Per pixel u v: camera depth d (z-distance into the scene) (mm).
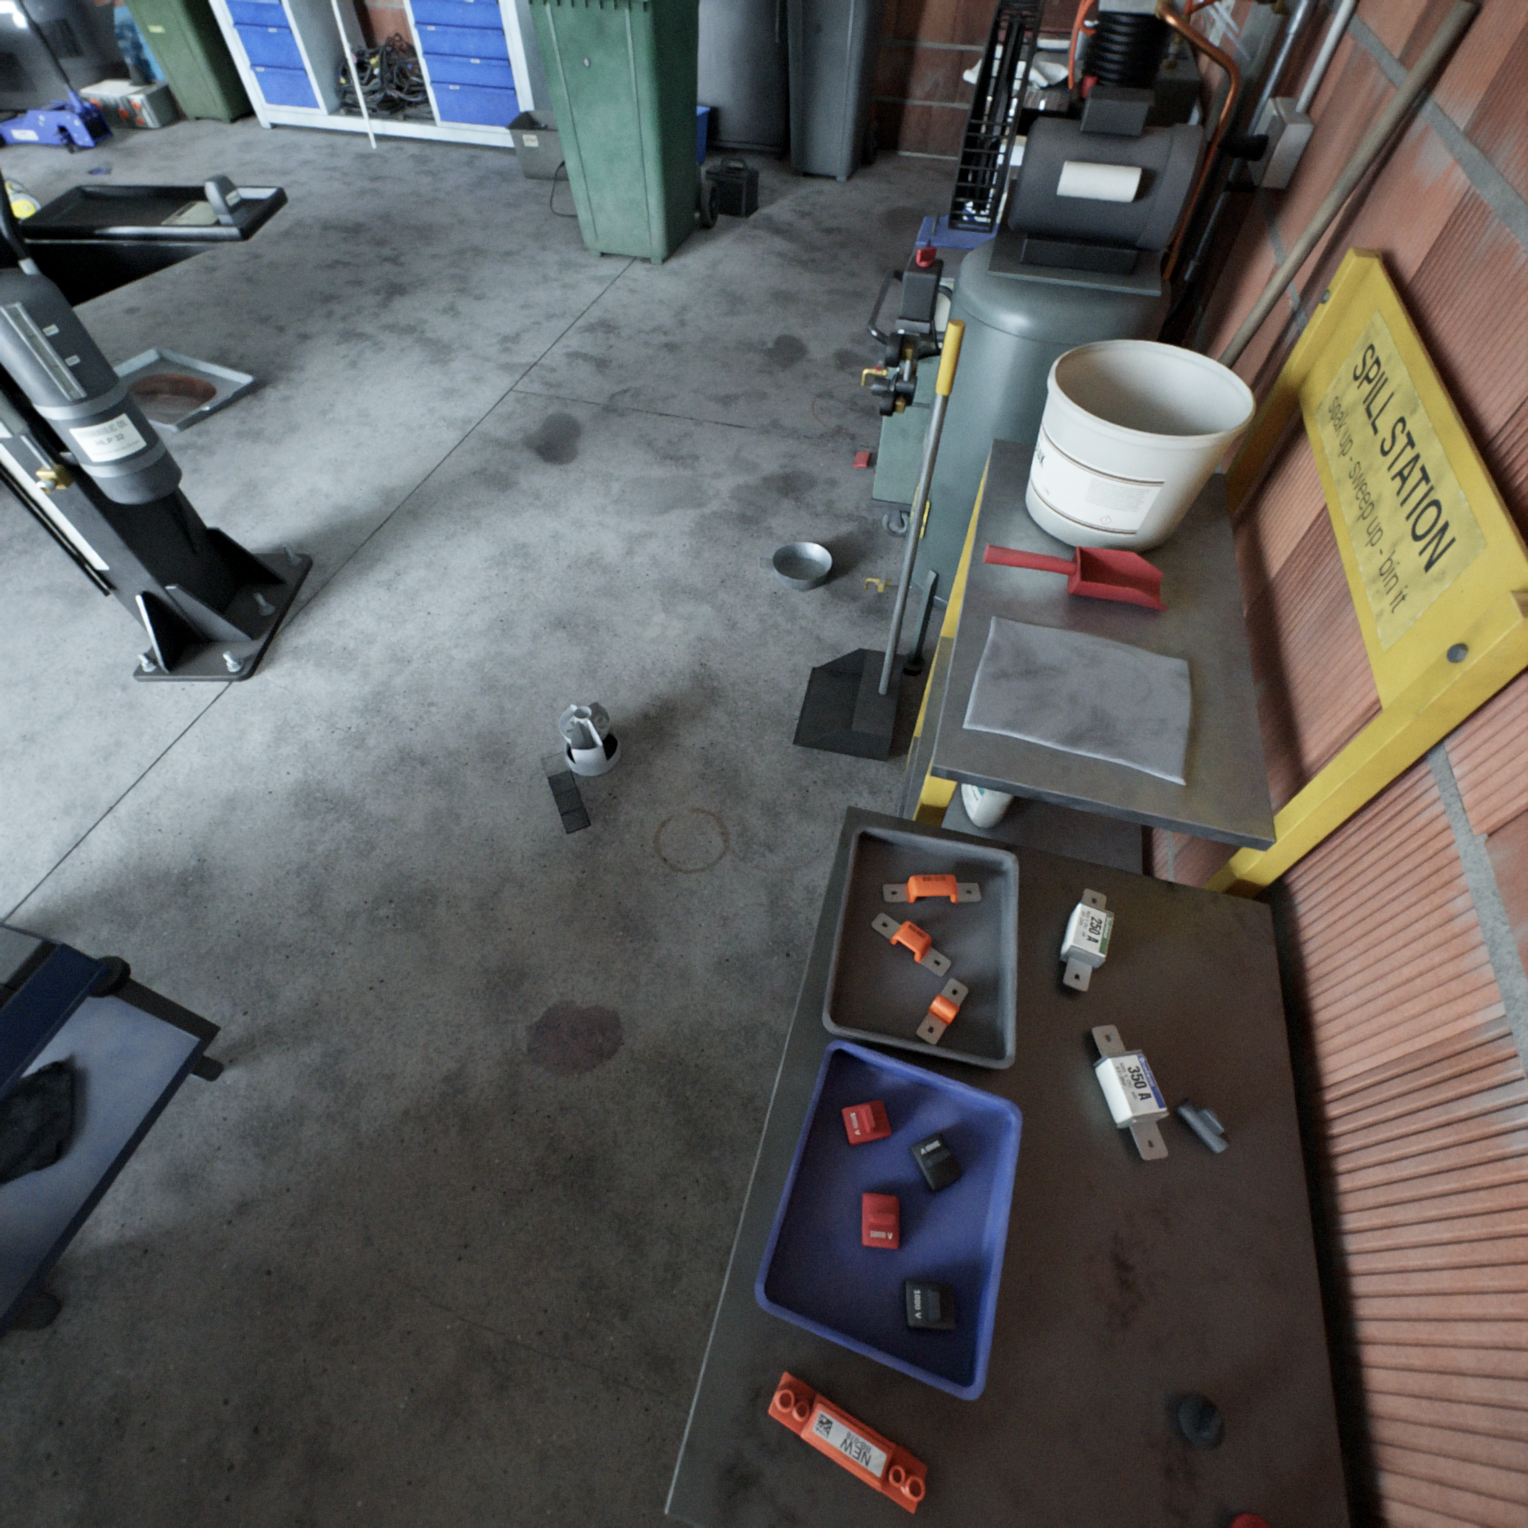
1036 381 1387
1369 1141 614
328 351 3131
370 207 4100
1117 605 962
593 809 1795
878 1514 509
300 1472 1105
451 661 2081
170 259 1571
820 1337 566
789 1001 1524
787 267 3664
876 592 2262
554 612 2201
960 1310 573
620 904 1649
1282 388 1004
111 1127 1224
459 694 2009
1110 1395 547
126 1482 1097
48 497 1715
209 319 3297
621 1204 1310
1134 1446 530
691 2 3194
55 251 1558
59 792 1814
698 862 1712
